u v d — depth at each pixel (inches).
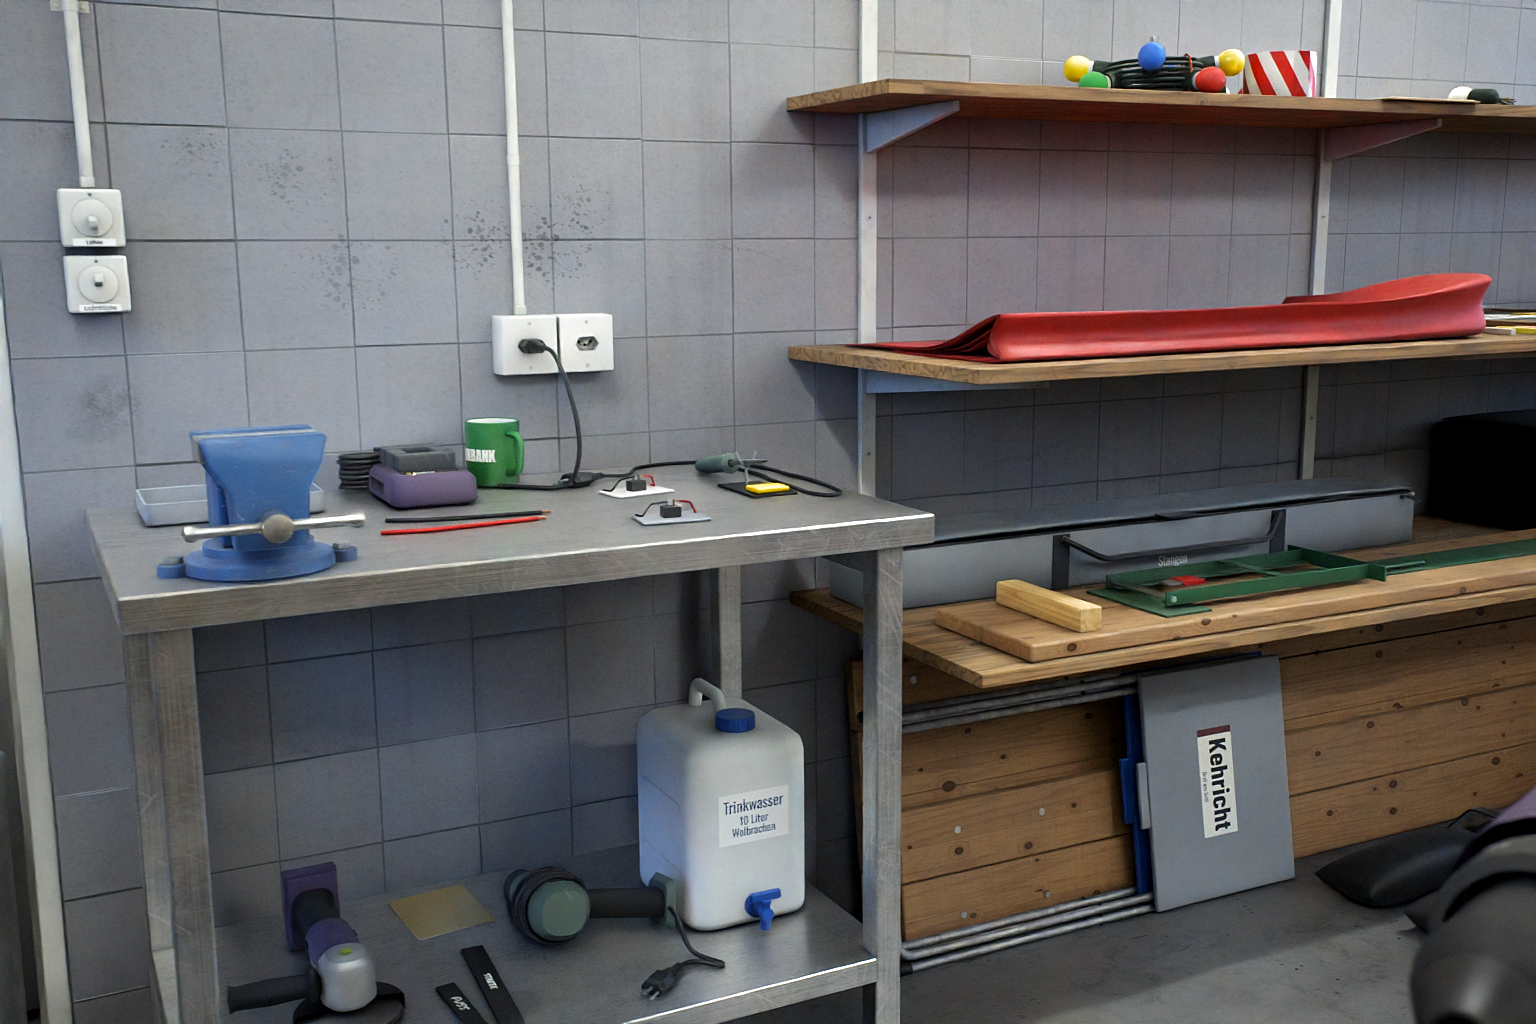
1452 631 128.78
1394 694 125.79
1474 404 130.16
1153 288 112.33
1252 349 92.45
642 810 90.00
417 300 87.73
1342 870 110.29
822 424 101.29
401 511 79.38
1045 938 104.87
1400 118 108.30
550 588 94.24
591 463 94.19
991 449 107.92
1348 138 115.16
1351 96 118.23
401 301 87.32
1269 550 110.24
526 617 93.82
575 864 94.49
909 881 101.82
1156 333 88.46
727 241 96.05
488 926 86.06
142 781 81.88
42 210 78.36
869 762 80.48
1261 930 105.99
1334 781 119.36
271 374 84.69
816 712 104.64
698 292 95.69
